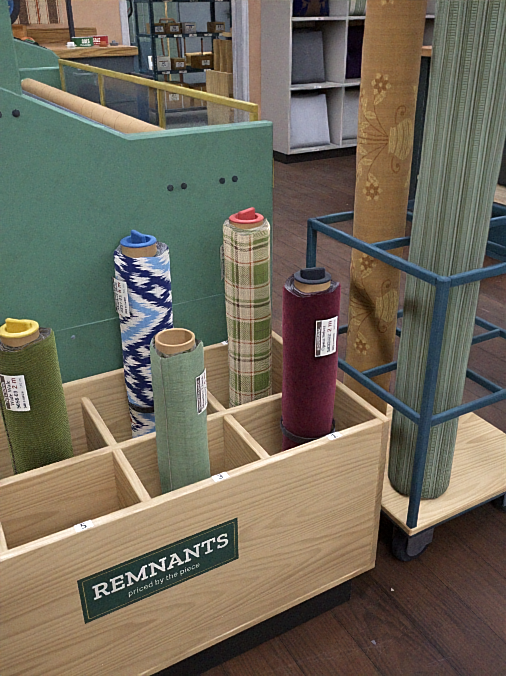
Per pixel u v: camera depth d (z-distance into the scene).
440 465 1.347
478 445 1.566
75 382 1.254
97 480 1.120
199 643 1.119
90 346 1.276
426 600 1.349
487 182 1.082
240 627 1.157
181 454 1.028
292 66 4.885
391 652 1.242
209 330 1.400
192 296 1.349
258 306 1.201
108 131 1.133
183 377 0.960
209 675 1.202
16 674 0.942
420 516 1.350
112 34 4.453
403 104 1.199
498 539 1.501
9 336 1.018
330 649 1.249
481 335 1.508
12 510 1.060
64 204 1.144
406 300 1.233
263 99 5.134
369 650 1.246
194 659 1.177
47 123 1.078
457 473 1.473
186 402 0.981
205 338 1.404
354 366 1.463
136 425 1.245
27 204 1.113
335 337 1.083
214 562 1.056
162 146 1.190
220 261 1.349
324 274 1.071
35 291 1.180
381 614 1.319
